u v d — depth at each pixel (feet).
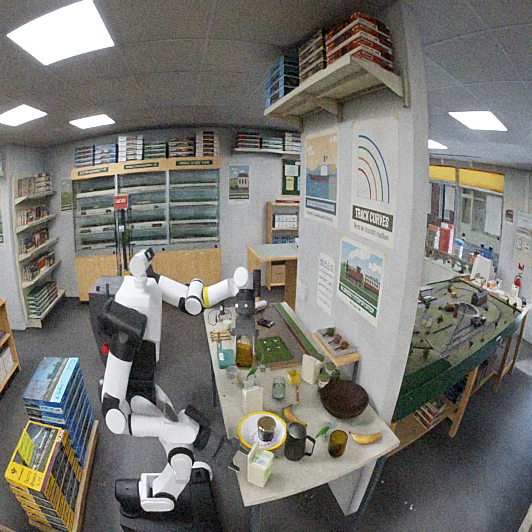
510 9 1.255
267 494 2.758
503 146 7.115
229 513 4.786
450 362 4.564
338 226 5.204
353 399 4.178
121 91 7.102
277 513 4.806
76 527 3.157
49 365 5.122
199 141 14.077
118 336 2.603
